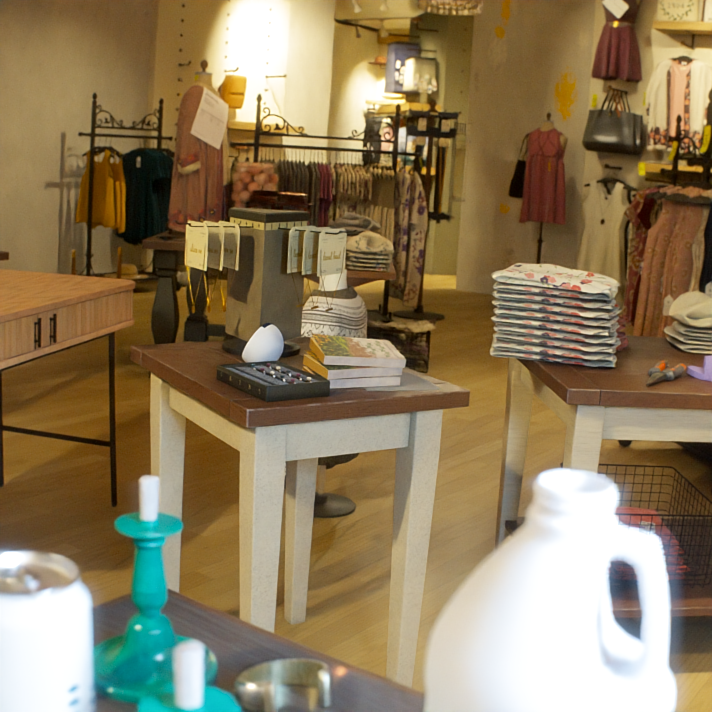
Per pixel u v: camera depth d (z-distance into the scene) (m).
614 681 0.445
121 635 0.766
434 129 7.531
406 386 2.038
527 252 9.399
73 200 8.252
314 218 6.589
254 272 2.217
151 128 8.722
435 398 1.999
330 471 3.897
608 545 0.434
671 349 2.701
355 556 3.067
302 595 2.574
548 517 0.436
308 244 2.177
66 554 2.905
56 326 2.690
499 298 2.469
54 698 0.485
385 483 3.793
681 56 8.012
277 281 2.244
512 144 9.339
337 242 2.213
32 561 0.524
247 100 9.651
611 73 8.319
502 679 0.415
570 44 8.854
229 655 0.768
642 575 0.432
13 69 7.507
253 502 1.867
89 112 8.214
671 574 2.415
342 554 3.076
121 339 6.277
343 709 0.700
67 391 4.862
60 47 7.834
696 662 2.454
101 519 3.212
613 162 8.783
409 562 2.104
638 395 2.134
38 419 4.327
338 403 1.878
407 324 5.907
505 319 2.392
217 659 0.760
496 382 5.709
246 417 1.782
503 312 2.383
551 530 0.433
